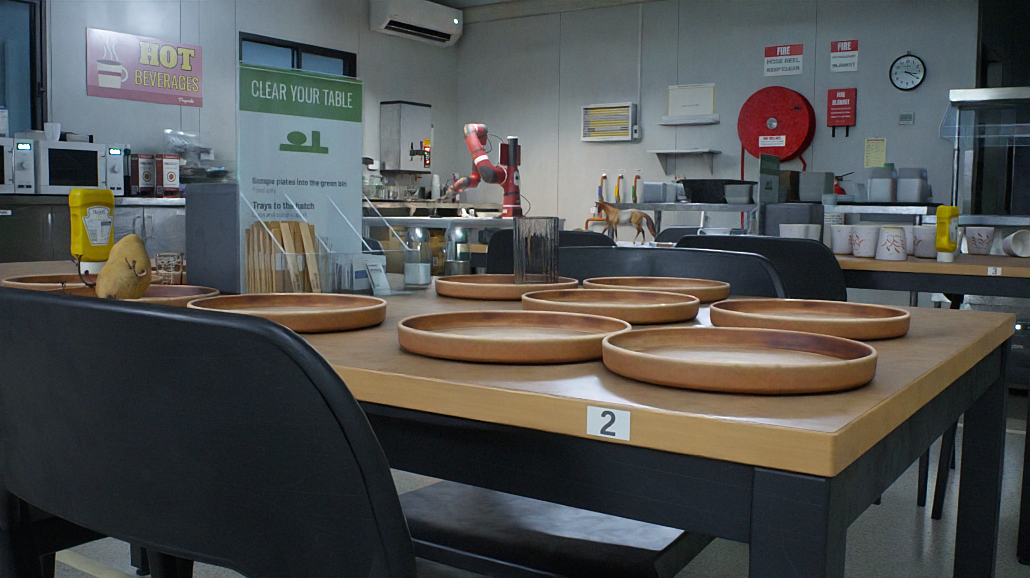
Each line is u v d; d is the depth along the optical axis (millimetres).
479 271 8295
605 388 643
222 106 6809
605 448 608
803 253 2381
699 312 1138
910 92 6716
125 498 615
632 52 7939
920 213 4561
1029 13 8475
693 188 5366
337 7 7665
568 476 625
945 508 2777
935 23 6587
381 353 785
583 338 740
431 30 8430
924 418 767
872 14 6825
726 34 7464
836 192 6896
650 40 7839
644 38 7868
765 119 7132
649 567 1078
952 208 2465
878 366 748
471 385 654
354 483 546
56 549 1212
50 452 656
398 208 8421
